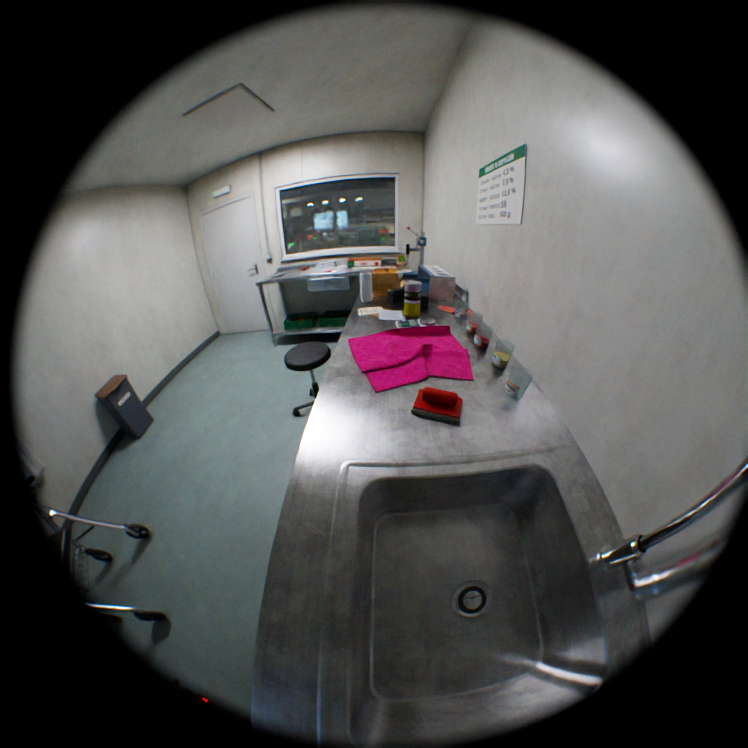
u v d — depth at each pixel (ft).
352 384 1.783
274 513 3.265
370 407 1.567
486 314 2.859
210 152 3.360
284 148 4.909
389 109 3.359
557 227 1.186
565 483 0.954
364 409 1.550
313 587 0.622
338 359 2.101
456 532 1.263
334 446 1.283
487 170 1.960
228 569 2.171
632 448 0.695
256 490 3.600
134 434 3.822
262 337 9.425
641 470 0.595
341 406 1.573
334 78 1.760
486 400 1.610
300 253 7.976
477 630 0.657
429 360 2.062
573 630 0.338
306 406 5.326
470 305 3.455
